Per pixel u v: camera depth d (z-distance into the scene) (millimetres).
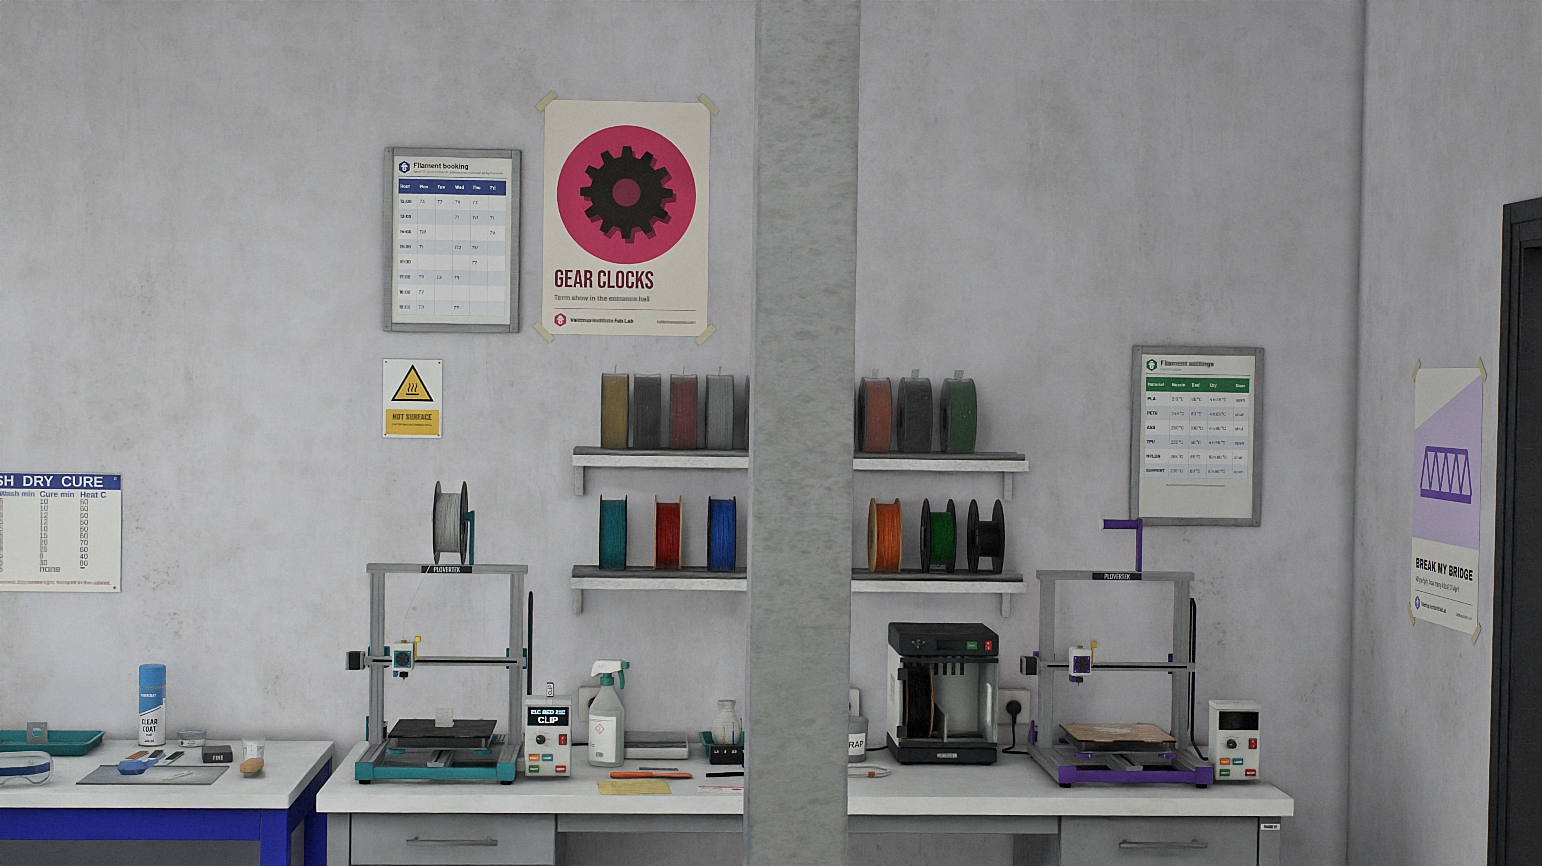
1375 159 5534
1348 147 5640
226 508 5506
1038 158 5596
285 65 5484
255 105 5483
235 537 5509
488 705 5556
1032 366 5610
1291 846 5682
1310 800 5681
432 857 4870
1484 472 4785
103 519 5486
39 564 5480
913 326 5590
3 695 5488
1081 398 5619
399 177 5502
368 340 5514
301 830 5501
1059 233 5604
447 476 5535
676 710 5583
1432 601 5086
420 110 5506
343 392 5514
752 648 1293
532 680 5561
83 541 5484
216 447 5501
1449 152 5022
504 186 5517
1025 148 5593
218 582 5510
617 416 5327
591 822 4891
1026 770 5249
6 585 5477
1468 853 4847
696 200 5549
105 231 5471
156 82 5468
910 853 5627
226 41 5475
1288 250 5638
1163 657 5649
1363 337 5607
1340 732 5681
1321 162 5637
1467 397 4887
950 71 5577
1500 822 4659
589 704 5507
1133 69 5603
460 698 5552
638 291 5547
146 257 5478
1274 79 5624
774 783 1295
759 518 1290
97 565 5488
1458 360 4948
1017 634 5627
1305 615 5667
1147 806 4926
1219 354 5624
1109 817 4952
